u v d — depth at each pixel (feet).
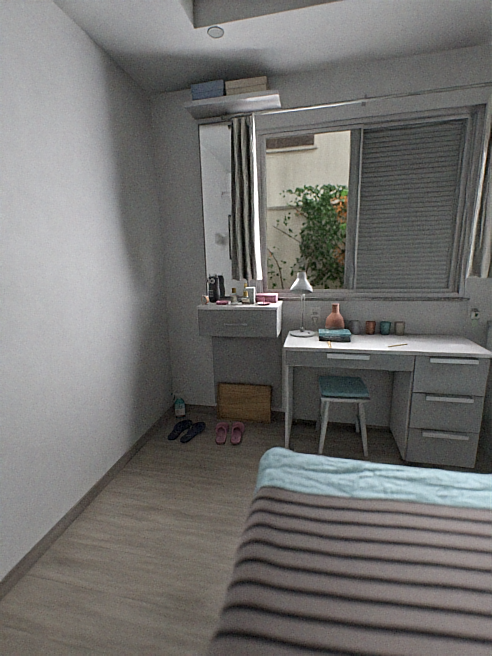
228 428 8.072
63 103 4.999
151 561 4.636
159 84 7.076
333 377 7.500
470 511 2.815
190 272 8.240
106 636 3.722
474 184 6.549
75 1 4.769
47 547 4.858
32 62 4.448
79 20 5.145
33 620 3.909
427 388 6.157
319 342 6.802
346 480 3.265
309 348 6.457
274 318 7.034
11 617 3.948
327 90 6.718
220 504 5.679
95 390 5.882
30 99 4.430
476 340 7.128
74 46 5.193
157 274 8.063
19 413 4.376
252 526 2.684
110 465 6.369
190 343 8.675
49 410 4.870
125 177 6.640
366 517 2.781
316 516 2.805
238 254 7.263
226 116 6.909
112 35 5.505
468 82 6.183
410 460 6.536
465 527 2.654
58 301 4.992
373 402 7.875
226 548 4.813
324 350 6.400
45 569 4.556
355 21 5.325
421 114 6.489
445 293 7.098
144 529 5.191
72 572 4.502
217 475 6.442
